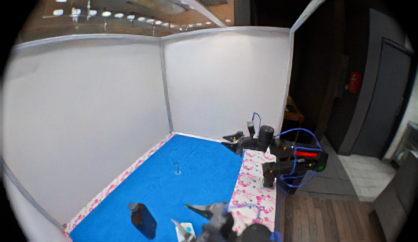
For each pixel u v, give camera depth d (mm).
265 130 511
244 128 965
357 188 1138
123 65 648
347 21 1284
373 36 845
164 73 985
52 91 322
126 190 632
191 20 2330
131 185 668
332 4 500
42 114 294
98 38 452
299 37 1382
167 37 830
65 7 638
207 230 254
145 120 909
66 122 405
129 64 686
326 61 760
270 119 863
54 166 352
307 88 1233
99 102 559
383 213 561
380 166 1320
